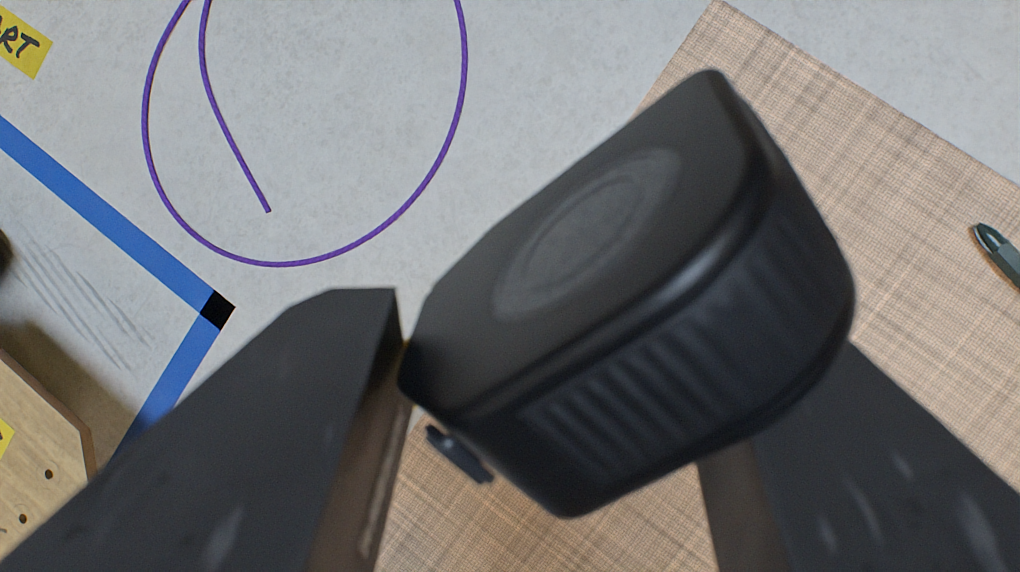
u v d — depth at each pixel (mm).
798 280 69
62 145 341
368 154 308
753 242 66
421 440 304
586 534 290
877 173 265
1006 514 68
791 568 64
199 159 326
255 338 94
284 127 316
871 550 65
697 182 75
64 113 341
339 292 103
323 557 71
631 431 74
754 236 66
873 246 265
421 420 304
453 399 80
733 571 84
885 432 78
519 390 73
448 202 301
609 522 288
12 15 346
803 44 271
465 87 297
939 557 65
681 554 282
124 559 66
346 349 92
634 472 78
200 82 325
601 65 287
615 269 74
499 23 295
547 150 292
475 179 299
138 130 332
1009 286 256
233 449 78
